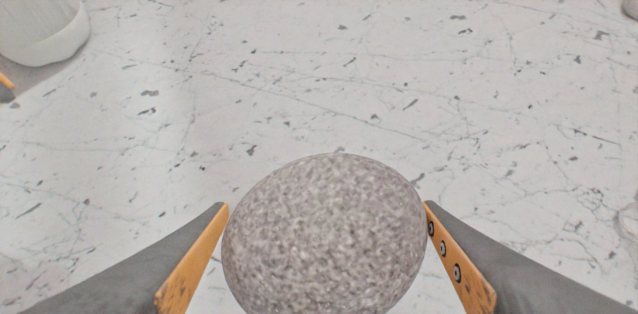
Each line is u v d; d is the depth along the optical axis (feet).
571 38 1.006
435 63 0.968
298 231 0.359
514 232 0.723
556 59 0.966
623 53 0.971
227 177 0.803
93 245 0.730
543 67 0.952
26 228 0.752
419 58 0.979
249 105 0.908
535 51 0.983
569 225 0.728
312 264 0.356
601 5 1.075
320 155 0.396
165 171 0.815
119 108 0.913
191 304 0.667
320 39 1.027
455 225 0.367
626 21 1.037
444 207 0.754
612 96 0.896
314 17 1.077
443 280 0.679
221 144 0.849
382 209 0.364
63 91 0.947
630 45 0.986
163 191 0.789
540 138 0.837
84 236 0.740
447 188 0.777
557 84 0.920
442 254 0.360
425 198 0.766
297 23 1.065
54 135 0.874
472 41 1.008
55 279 0.696
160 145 0.852
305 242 0.357
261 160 0.824
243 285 0.380
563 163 0.802
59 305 0.243
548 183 0.777
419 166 0.806
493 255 0.305
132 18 1.094
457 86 0.925
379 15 1.075
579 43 0.995
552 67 0.951
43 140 0.867
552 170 0.794
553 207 0.749
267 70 0.969
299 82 0.944
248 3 1.118
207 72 0.970
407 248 0.372
